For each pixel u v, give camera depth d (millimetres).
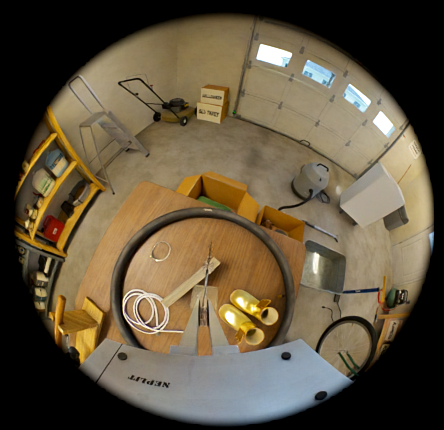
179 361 51
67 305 675
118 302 312
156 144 1660
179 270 406
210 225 482
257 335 289
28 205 412
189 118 2038
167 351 289
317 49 588
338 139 1691
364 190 1085
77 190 1096
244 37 815
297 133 2002
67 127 636
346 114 1255
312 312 1017
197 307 144
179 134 1798
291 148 2009
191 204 507
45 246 588
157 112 1785
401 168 1167
